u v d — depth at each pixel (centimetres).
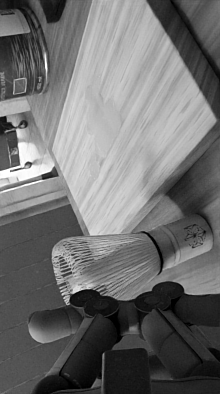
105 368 12.3
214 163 27.6
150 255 27.6
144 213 37.2
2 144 383.0
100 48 33.0
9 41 46.2
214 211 29.1
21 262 149.6
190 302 19.6
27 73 48.3
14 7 54.1
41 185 167.9
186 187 31.3
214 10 23.5
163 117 28.0
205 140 25.7
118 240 27.4
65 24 41.7
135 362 12.4
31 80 49.2
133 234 28.6
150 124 29.8
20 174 474.1
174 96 26.3
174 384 14.1
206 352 16.3
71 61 43.1
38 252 152.7
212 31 24.2
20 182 180.1
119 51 30.6
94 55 34.3
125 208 37.8
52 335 19.6
